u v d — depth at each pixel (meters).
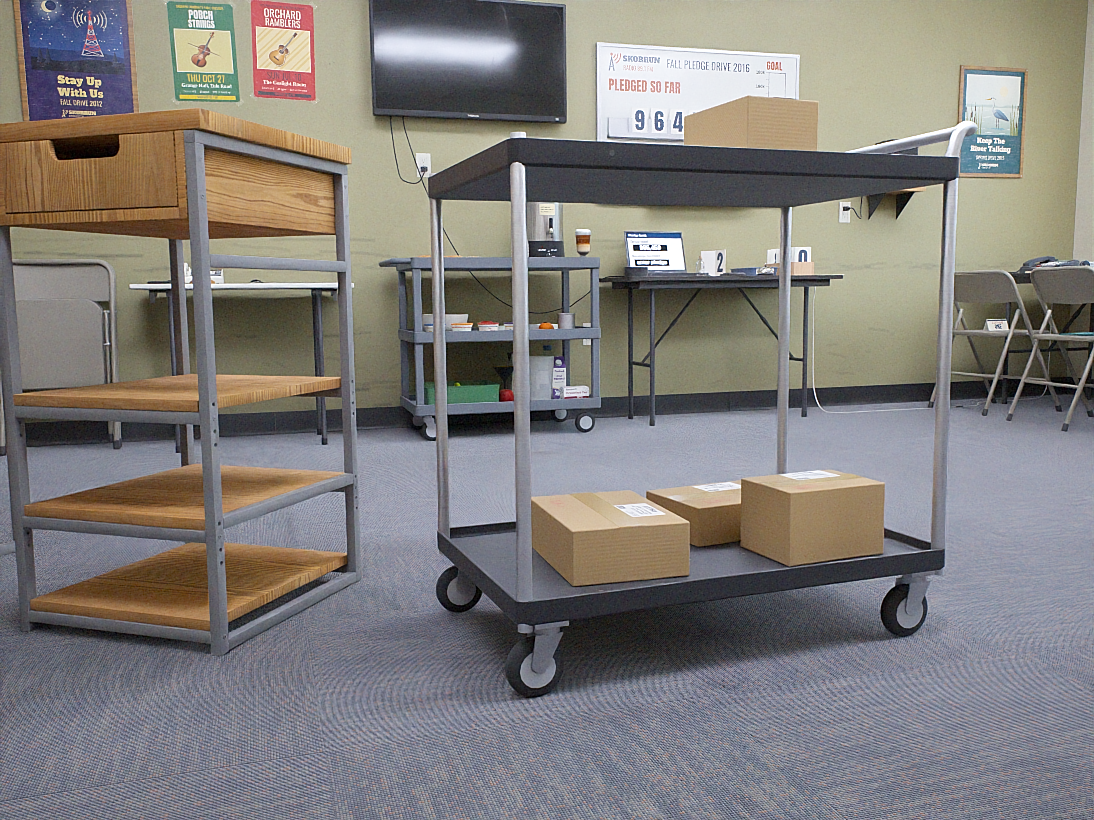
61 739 1.471
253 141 1.828
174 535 1.800
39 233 4.335
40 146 1.799
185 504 1.910
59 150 1.931
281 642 1.862
